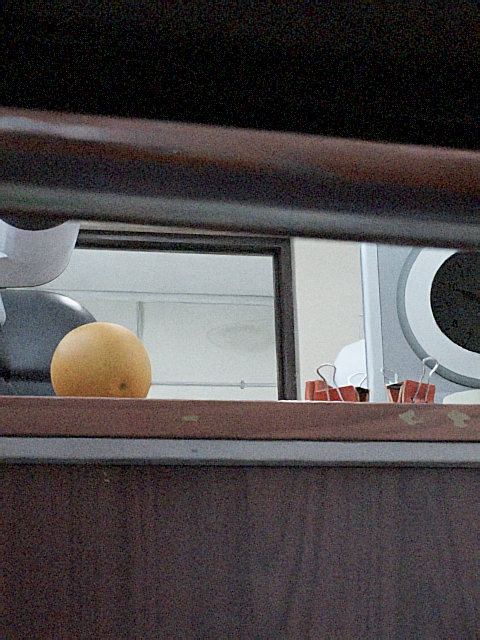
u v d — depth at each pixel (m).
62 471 1.004
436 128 0.323
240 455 1.014
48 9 0.295
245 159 0.308
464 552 1.053
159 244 5.039
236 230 0.319
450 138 0.321
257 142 0.309
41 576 0.986
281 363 5.058
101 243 5.010
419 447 1.044
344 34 0.308
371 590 1.033
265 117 0.313
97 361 1.057
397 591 1.036
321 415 1.031
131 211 0.309
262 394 8.902
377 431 1.037
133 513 1.008
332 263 5.087
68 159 0.301
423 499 1.055
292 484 1.037
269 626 1.012
